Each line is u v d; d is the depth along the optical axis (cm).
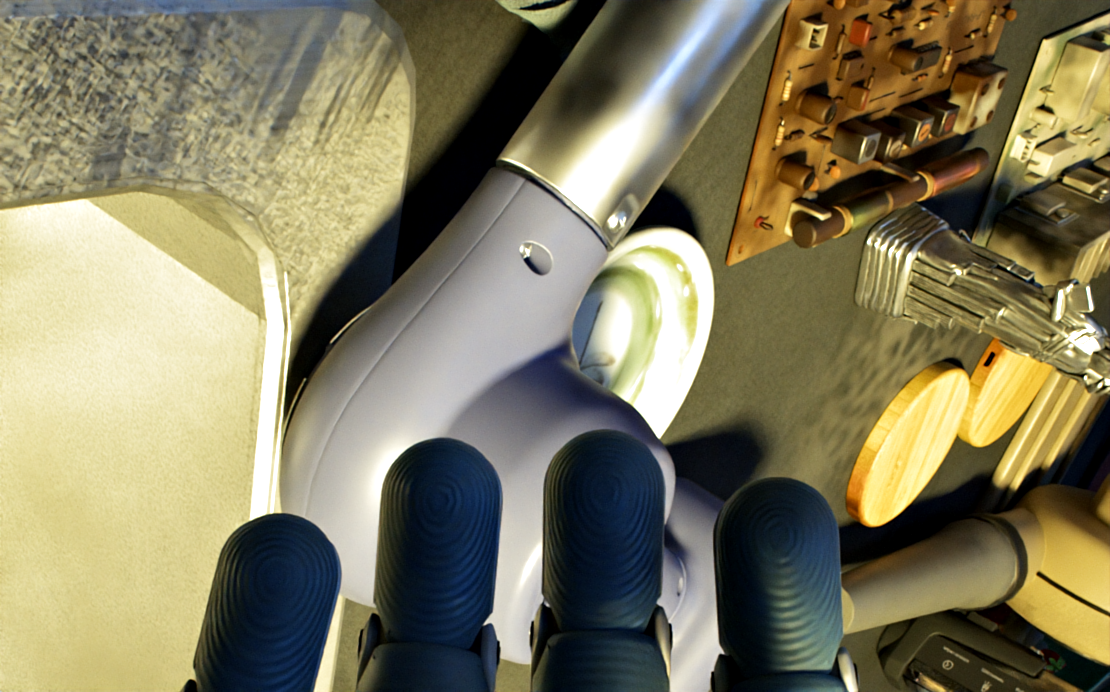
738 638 15.2
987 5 51.7
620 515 15.3
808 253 52.7
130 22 27.1
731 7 31.3
